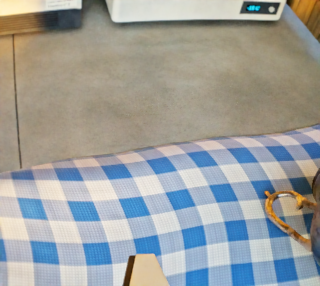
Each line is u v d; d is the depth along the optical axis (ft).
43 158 4.404
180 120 5.092
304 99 5.800
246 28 6.589
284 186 0.995
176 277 0.815
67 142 4.586
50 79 5.103
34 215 0.822
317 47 6.700
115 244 0.829
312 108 5.722
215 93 5.496
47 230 0.814
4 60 5.169
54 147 4.514
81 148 4.575
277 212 0.949
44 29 5.577
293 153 1.058
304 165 1.046
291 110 5.602
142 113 5.042
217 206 0.927
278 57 6.276
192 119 5.139
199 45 6.059
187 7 6.006
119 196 0.881
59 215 0.833
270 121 5.391
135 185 0.903
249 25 6.664
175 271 0.822
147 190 0.907
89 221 0.843
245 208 0.938
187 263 0.836
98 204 0.863
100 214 0.855
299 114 5.589
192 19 6.448
